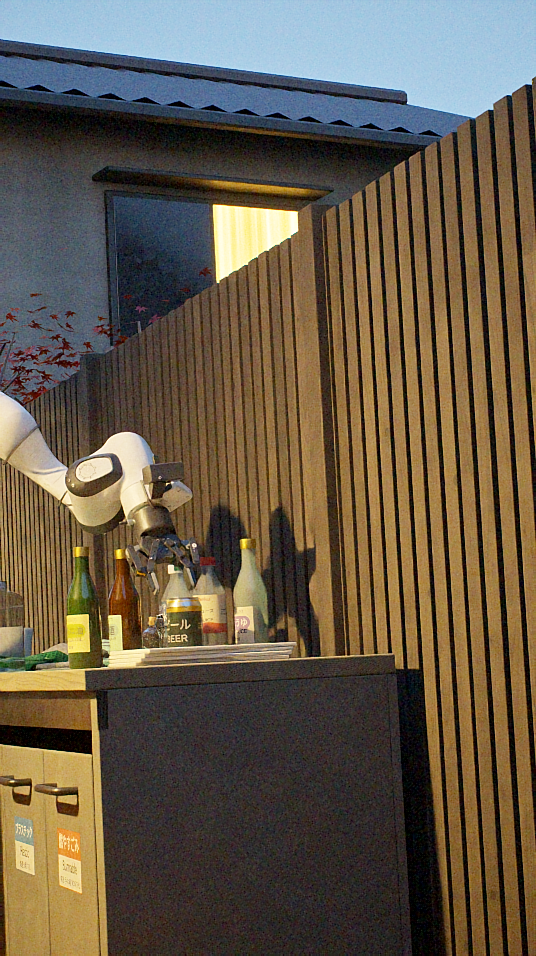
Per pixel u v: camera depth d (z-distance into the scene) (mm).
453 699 3007
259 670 3016
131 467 3480
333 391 3470
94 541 4977
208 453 4158
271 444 3769
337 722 3055
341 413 3427
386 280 3232
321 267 3493
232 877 2960
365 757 3066
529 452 2758
